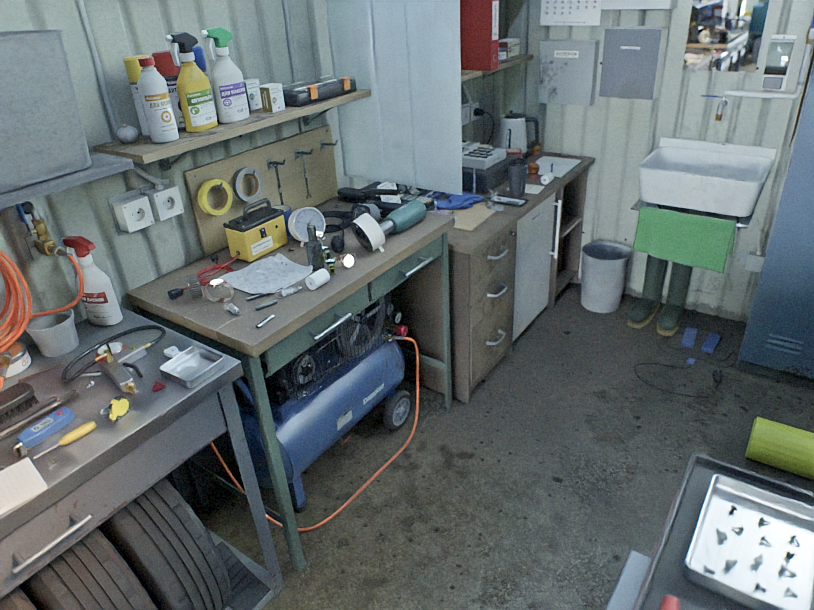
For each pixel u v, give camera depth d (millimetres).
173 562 1344
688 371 2609
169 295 1614
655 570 850
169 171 1702
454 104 2888
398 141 2462
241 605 1687
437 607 1702
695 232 2424
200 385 1292
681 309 2943
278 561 1870
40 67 1075
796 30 2302
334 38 2127
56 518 1094
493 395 2546
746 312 2911
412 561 1843
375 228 1749
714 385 2512
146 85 1391
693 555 859
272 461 1598
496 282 2414
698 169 2719
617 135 2902
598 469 2135
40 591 1192
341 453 2287
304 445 1918
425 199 2493
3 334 1382
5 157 1070
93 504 1154
